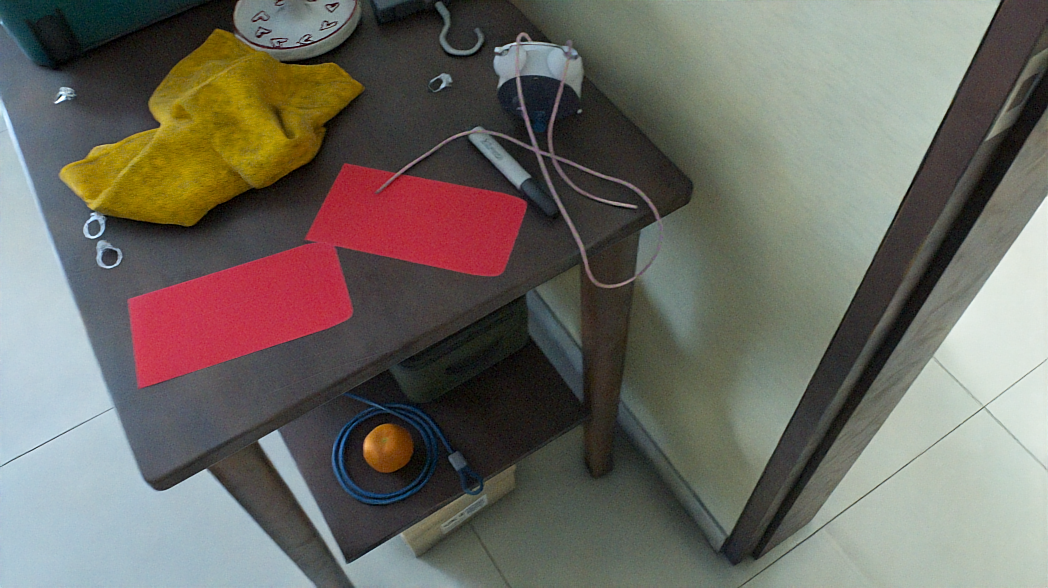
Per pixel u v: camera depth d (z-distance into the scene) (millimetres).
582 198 789
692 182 859
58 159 843
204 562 1337
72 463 1438
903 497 1355
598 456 1314
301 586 1312
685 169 858
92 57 927
